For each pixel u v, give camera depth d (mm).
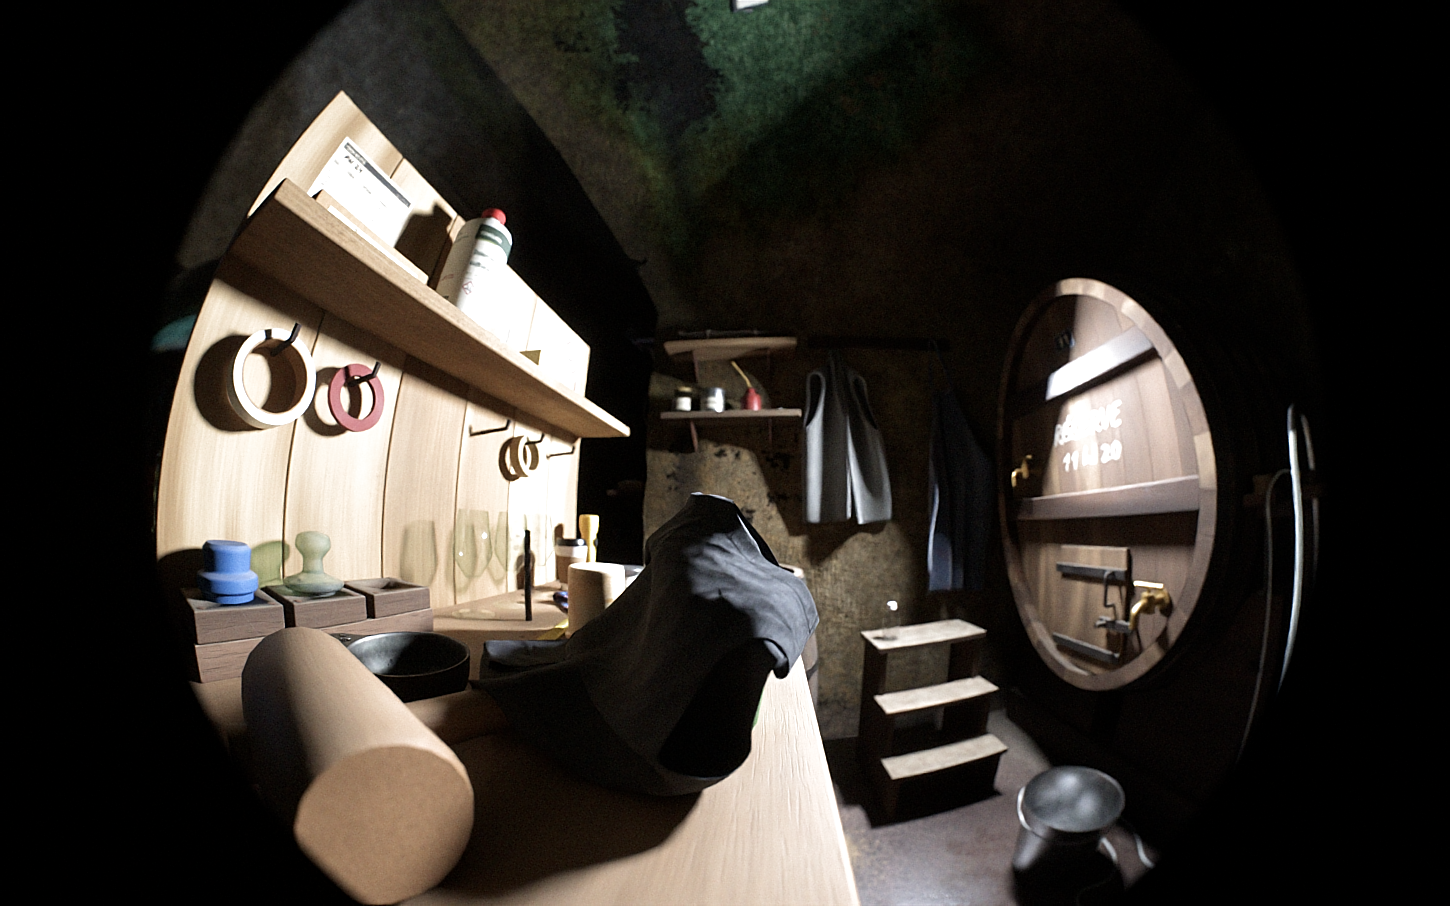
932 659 1393
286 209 119
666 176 1404
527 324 687
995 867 454
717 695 193
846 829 760
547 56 829
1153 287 582
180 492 96
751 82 1016
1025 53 663
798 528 1553
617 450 6817
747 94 1066
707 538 283
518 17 637
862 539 1526
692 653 189
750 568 260
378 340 337
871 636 1215
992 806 698
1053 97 784
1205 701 344
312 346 242
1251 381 360
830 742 1306
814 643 1053
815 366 1687
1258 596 287
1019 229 1409
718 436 1655
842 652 1440
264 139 547
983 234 1468
